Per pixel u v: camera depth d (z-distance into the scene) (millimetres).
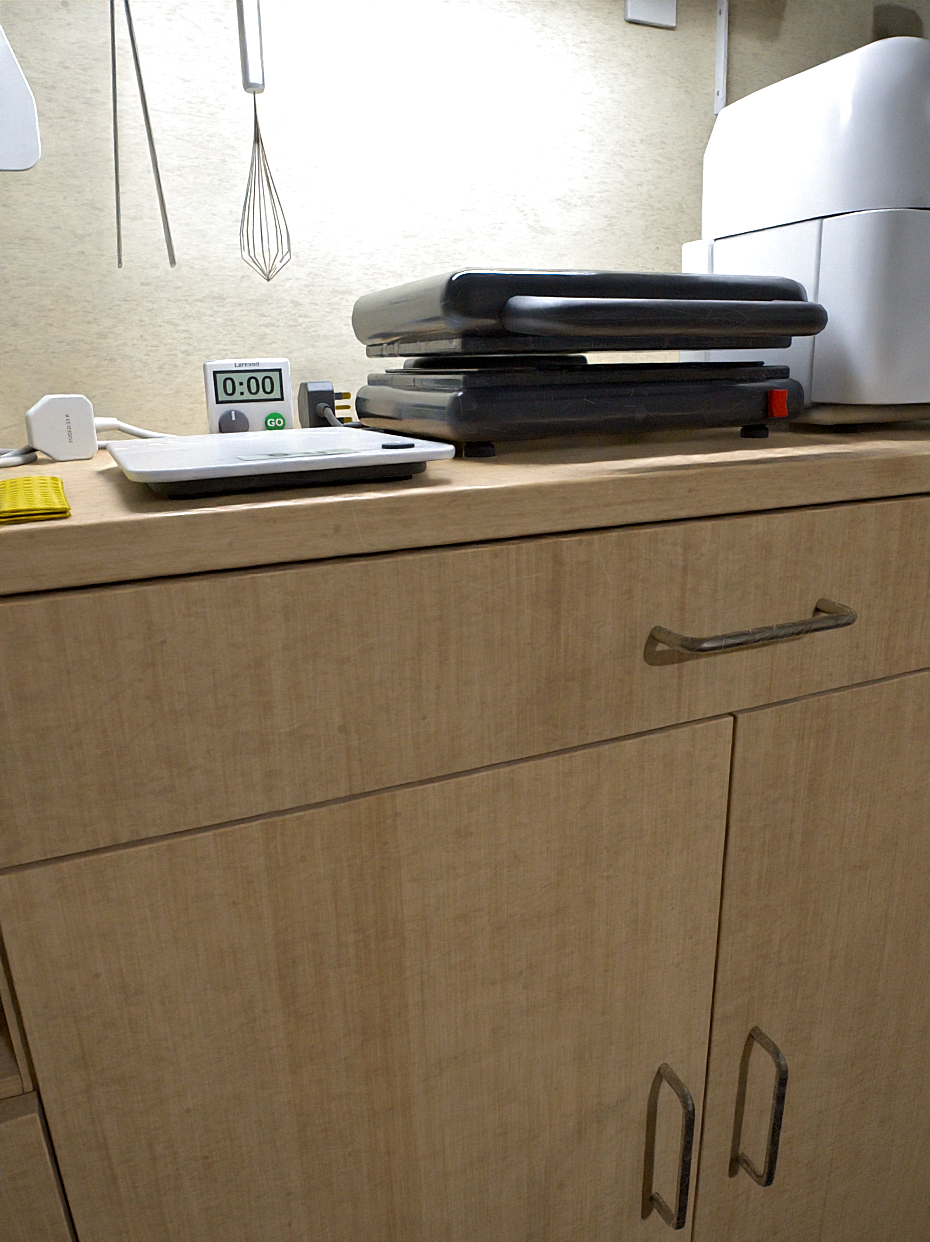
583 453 585
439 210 829
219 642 405
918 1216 827
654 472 480
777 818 589
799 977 644
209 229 753
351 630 430
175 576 404
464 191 833
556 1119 579
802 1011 657
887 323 617
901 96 584
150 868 420
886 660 593
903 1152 780
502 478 469
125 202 722
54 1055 424
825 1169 732
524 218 864
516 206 858
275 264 782
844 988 672
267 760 430
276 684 422
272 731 427
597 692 500
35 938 405
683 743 537
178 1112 460
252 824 436
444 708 463
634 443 646
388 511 422
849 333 632
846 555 552
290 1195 505
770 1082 665
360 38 761
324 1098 497
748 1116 665
